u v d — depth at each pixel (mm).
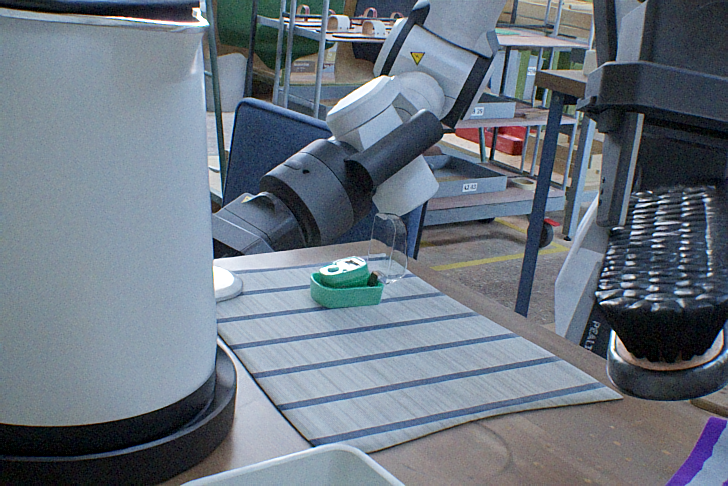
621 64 524
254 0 3296
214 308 509
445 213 3543
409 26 1175
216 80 3508
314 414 545
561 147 4216
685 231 521
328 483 469
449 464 513
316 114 3076
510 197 3715
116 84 419
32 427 440
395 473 499
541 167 2302
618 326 449
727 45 528
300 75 6089
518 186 3842
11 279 425
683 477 498
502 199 3692
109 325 440
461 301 739
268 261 775
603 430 568
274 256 788
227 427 510
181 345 471
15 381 434
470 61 1167
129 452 448
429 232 3963
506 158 4404
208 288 493
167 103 434
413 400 574
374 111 943
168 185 444
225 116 5652
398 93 1002
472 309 726
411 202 960
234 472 437
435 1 1168
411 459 513
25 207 419
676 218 540
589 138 3932
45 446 444
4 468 433
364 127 936
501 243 3931
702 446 521
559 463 527
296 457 455
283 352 616
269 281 730
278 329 649
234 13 3597
